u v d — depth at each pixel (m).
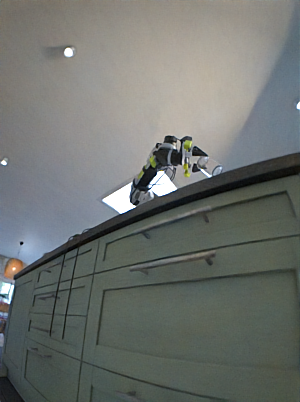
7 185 2.452
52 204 3.016
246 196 0.298
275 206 0.260
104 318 0.517
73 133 1.618
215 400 0.261
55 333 0.701
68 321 0.635
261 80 0.716
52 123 1.463
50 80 0.970
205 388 0.280
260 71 0.652
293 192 0.229
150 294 0.426
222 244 0.321
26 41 0.594
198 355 0.314
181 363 0.325
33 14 0.423
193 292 0.352
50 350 0.687
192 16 0.435
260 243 0.268
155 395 0.342
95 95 1.163
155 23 0.518
